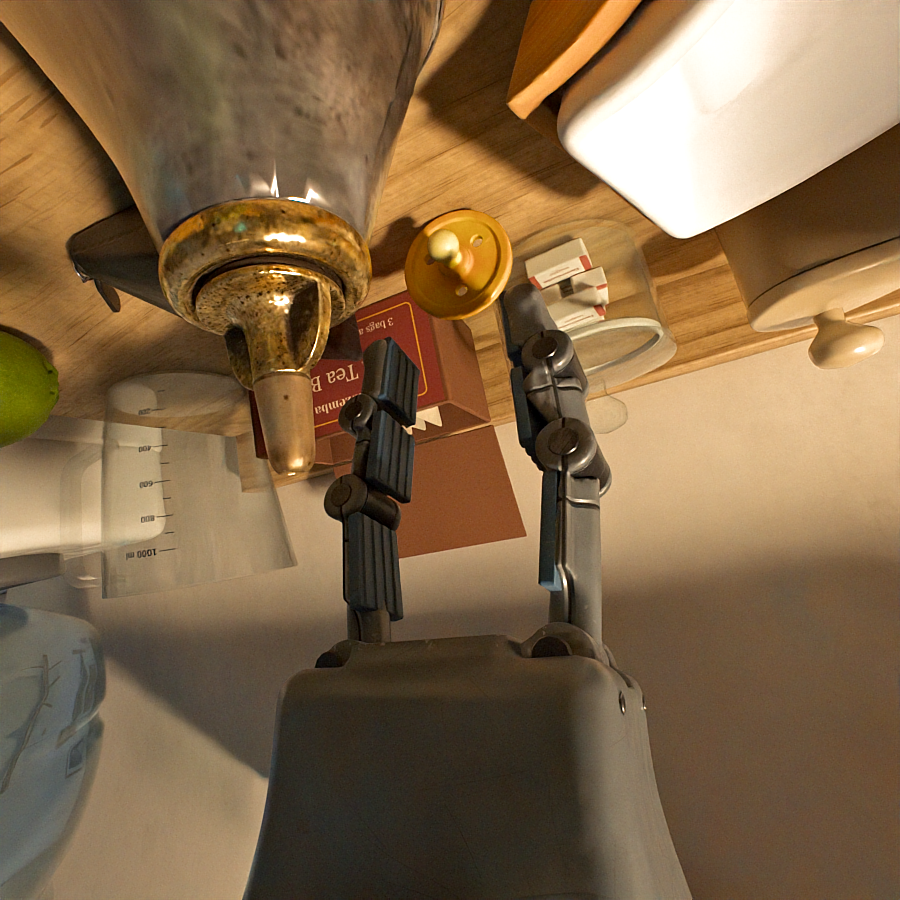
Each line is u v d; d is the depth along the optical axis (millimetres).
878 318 273
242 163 65
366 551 131
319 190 71
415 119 147
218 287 70
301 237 68
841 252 175
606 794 66
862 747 269
